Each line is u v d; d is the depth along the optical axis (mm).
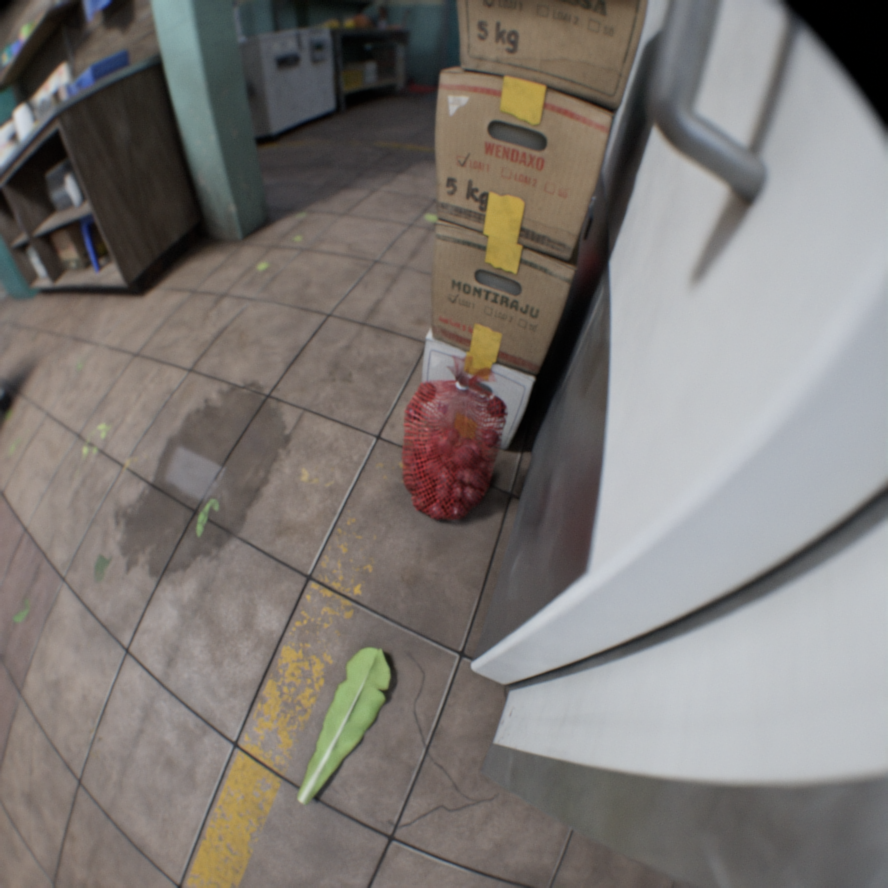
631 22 110
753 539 107
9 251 933
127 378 874
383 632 616
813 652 80
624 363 243
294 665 592
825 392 51
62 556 659
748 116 53
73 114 390
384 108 2384
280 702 568
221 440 768
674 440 139
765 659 110
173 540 677
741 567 122
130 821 462
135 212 834
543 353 523
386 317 920
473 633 615
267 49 1240
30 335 1101
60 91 332
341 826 493
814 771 58
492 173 334
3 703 506
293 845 478
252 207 1104
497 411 523
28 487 740
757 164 55
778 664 100
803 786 59
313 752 540
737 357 92
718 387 105
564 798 251
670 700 179
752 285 79
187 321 957
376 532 684
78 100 367
